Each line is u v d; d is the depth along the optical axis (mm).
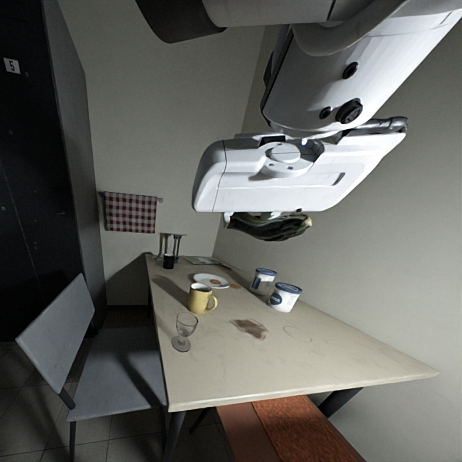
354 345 428
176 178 1199
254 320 504
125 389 522
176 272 919
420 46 79
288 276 749
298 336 446
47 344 365
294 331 467
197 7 63
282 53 109
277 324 494
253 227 212
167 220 1330
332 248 580
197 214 1343
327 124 108
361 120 107
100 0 794
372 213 481
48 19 540
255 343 406
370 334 482
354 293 519
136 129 1037
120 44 867
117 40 859
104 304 1494
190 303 518
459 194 351
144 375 574
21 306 972
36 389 876
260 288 689
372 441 474
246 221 229
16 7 499
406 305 418
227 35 908
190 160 1159
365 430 489
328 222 593
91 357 629
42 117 617
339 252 559
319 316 562
